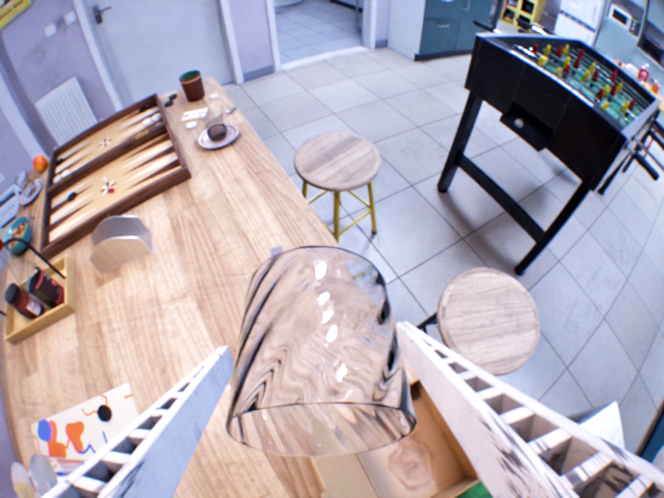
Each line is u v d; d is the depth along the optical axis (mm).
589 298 1243
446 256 1417
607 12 2116
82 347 459
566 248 1413
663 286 1214
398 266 1397
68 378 423
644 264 1317
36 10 969
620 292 1238
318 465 236
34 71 1295
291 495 345
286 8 3821
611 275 1301
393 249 1447
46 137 1708
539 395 1027
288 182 658
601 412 498
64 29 1243
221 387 105
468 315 782
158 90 2119
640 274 1283
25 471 224
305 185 1253
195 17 1826
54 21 1142
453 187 1658
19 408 370
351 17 3422
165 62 1978
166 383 433
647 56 1830
